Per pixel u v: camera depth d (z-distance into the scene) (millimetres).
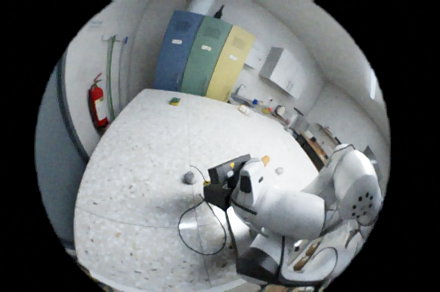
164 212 270
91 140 607
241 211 176
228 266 194
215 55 837
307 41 718
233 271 182
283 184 523
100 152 291
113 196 226
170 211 279
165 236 220
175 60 801
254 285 483
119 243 141
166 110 650
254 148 670
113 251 111
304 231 91
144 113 557
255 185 171
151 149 409
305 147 2428
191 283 130
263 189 177
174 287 105
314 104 2055
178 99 749
